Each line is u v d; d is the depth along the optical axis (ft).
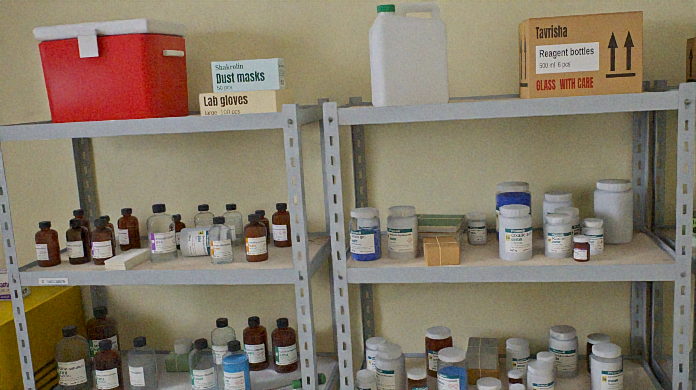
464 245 6.554
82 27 6.197
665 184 6.723
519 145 6.885
